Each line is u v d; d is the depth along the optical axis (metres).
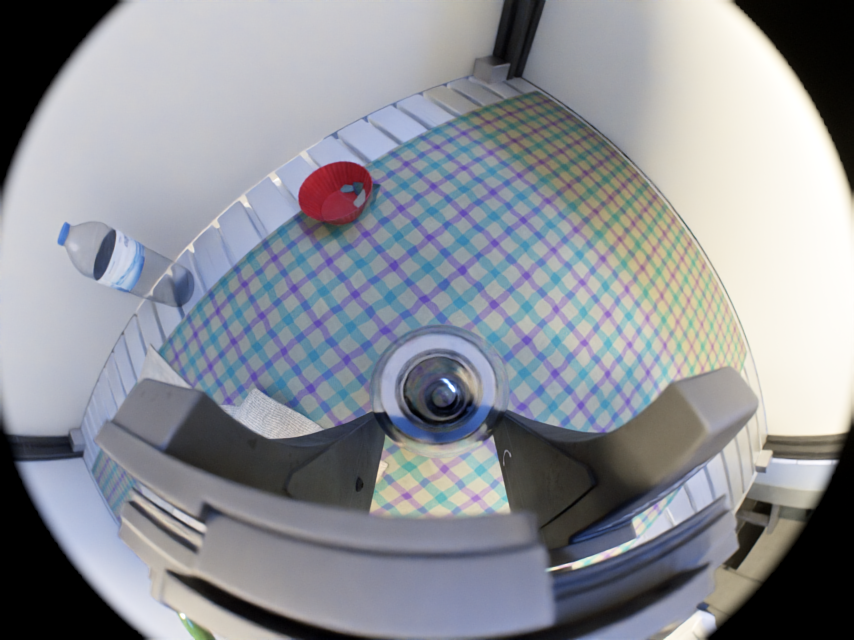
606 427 0.211
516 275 0.240
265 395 0.201
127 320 0.219
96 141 0.063
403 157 0.267
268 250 0.242
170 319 0.226
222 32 0.083
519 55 0.262
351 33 0.161
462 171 0.264
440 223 0.250
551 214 0.255
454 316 0.232
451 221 0.250
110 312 0.184
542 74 0.285
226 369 0.217
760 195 0.123
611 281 0.242
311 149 0.271
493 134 0.278
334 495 0.063
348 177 0.243
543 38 0.224
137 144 0.106
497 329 0.230
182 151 0.153
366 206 0.248
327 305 0.232
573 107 0.296
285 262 0.240
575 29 0.177
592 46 0.185
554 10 0.168
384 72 0.234
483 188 0.259
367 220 0.247
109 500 0.146
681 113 0.163
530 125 0.285
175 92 0.100
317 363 0.221
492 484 0.201
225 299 0.231
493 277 0.239
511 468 0.093
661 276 0.246
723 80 0.074
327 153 0.269
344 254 0.242
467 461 0.206
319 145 0.272
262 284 0.235
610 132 0.280
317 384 0.217
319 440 0.069
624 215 0.260
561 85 0.278
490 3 0.179
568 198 0.261
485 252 0.244
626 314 0.235
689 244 0.258
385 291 0.235
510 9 0.187
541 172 0.267
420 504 0.197
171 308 0.228
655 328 0.232
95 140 0.062
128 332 0.219
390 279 0.237
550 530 0.054
